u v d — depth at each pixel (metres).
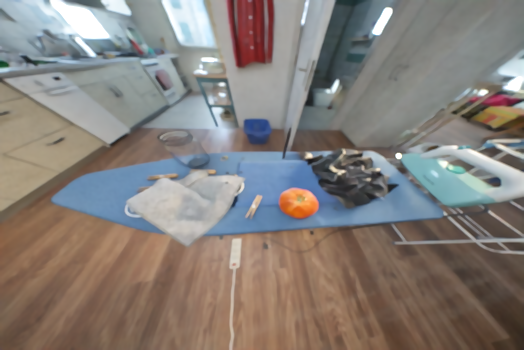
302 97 1.057
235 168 0.380
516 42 0.918
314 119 2.656
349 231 1.015
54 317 0.622
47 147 1.079
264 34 1.140
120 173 0.339
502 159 1.966
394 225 1.076
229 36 1.173
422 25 1.092
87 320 0.621
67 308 0.644
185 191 0.283
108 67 1.549
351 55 2.569
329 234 0.989
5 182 0.895
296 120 1.265
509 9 0.770
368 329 0.657
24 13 1.301
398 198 0.336
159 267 0.782
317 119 2.666
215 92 1.856
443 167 0.362
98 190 0.298
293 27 1.152
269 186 0.336
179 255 0.832
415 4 1.083
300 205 0.244
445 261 0.904
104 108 1.491
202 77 1.490
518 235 1.081
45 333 0.587
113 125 1.552
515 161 1.947
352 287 0.771
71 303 0.657
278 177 0.362
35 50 1.357
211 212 0.258
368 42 2.172
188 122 2.201
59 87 1.146
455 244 0.994
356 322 0.671
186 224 0.253
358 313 0.695
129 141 1.697
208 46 2.842
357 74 1.564
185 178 0.320
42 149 1.053
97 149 1.451
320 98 3.103
